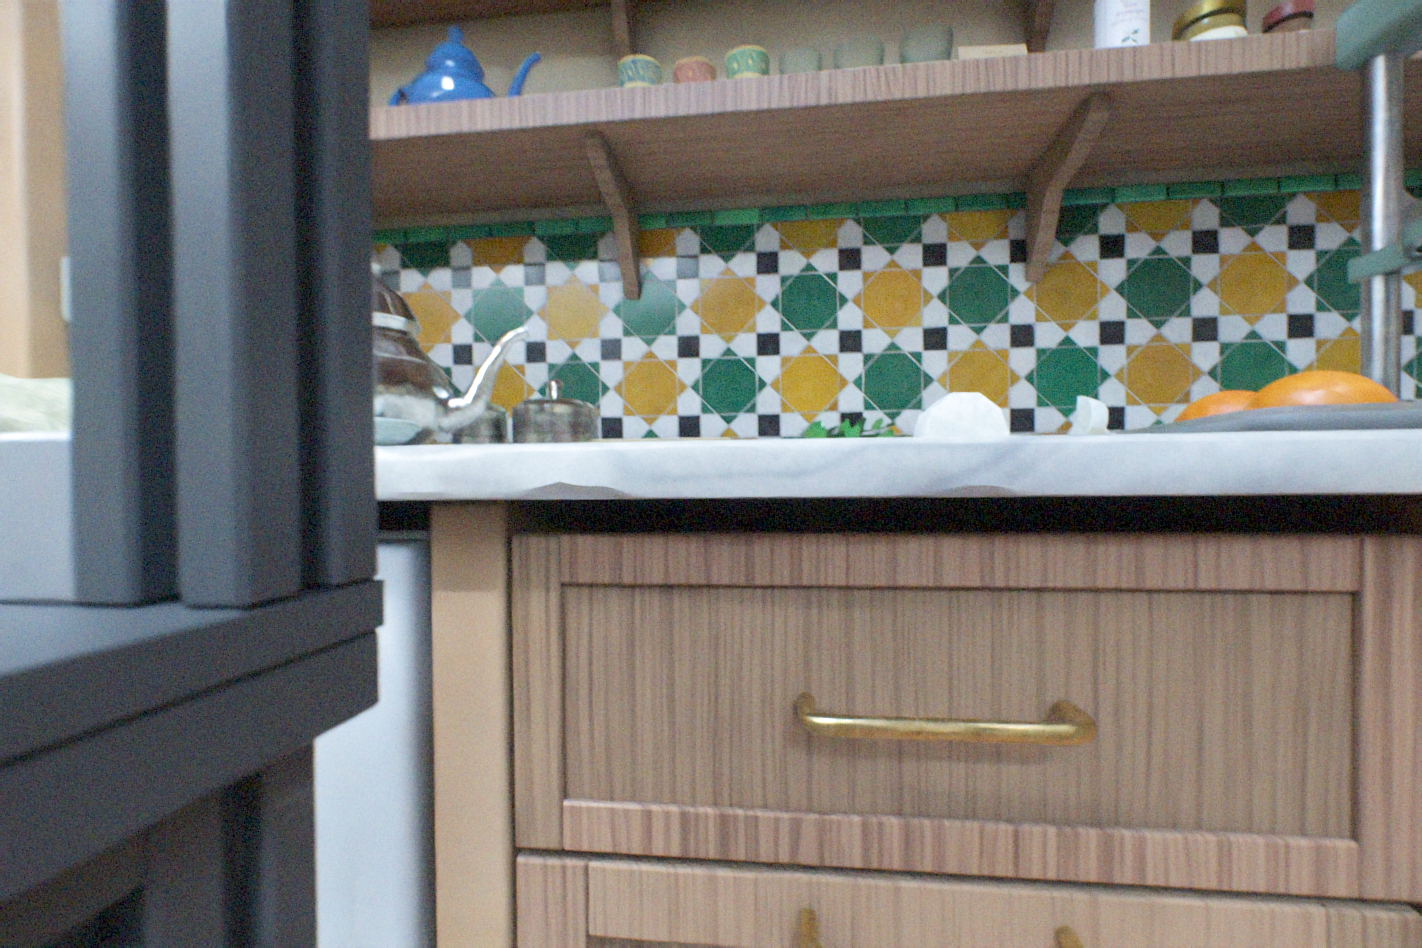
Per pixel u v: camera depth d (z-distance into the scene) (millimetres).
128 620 113
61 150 692
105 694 95
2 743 82
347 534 147
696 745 367
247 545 121
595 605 372
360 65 153
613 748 372
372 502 156
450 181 871
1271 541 324
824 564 351
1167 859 332
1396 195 576
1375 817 321
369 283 155
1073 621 342
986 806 348
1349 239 827
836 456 306
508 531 378
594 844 368
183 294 120
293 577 131
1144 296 857
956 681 349
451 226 966
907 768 353
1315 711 329
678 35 935
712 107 698
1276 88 679
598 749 373
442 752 379
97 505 124
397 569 383
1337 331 830
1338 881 323
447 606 378
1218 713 334
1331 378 357
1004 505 890
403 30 985
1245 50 635
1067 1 872
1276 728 331
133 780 100
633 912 366
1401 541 317
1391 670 319
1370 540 319
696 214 922
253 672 123
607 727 373
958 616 349
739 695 363
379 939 386
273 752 126
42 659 88
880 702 354
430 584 408
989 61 664
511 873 380
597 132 747
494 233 958
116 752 97
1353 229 826
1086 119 696
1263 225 840
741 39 924
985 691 347
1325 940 324
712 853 360
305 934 146
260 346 124
